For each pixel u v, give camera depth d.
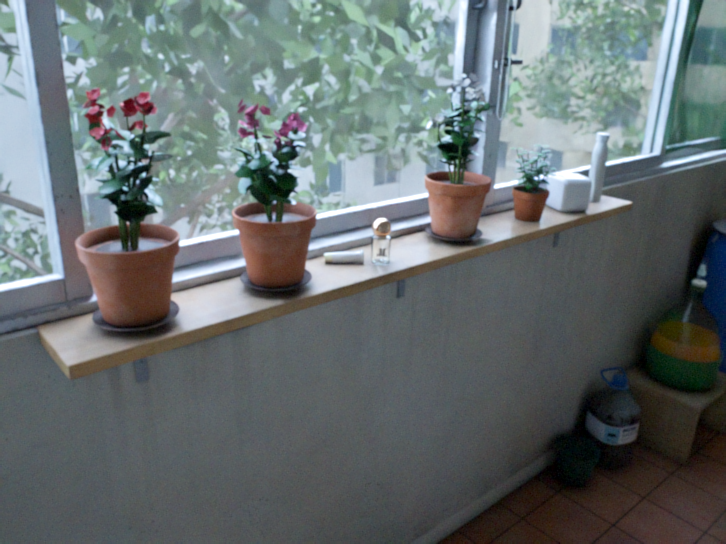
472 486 1.976
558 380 2.152
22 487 1.031
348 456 1.544
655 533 1.996
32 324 0.988
